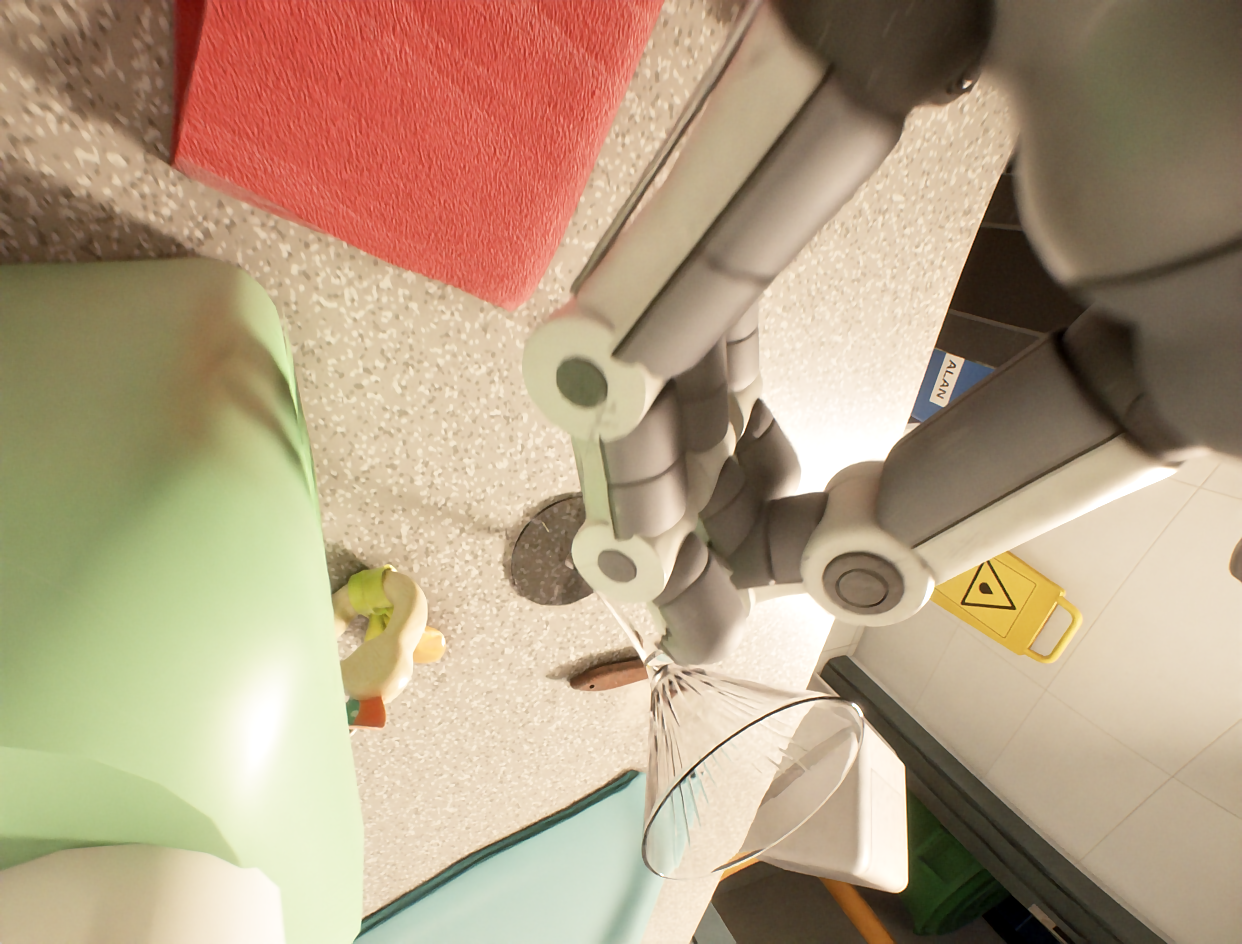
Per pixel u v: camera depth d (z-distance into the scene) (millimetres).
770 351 352
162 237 229
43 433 82
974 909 2163
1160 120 53
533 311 296
